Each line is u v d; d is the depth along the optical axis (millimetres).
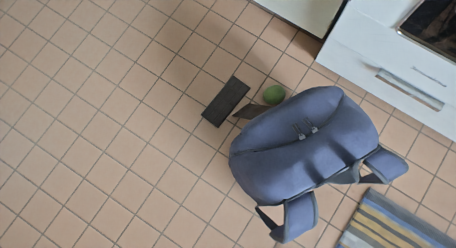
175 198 1000
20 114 1069
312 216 589
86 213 996
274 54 1096
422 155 1012
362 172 1005
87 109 1067
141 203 999
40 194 1011
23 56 1113
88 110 1067
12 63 1108
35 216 997
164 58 1101
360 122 632
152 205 997
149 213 992
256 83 1075
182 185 1008
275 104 1058
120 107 1067
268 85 1072
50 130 1055
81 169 1025
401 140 1024
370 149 609
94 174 1021
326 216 979
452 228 964
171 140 1039
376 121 1039
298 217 594
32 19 1143
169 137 1042
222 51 1102
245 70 1085
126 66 1097
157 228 982
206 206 993
